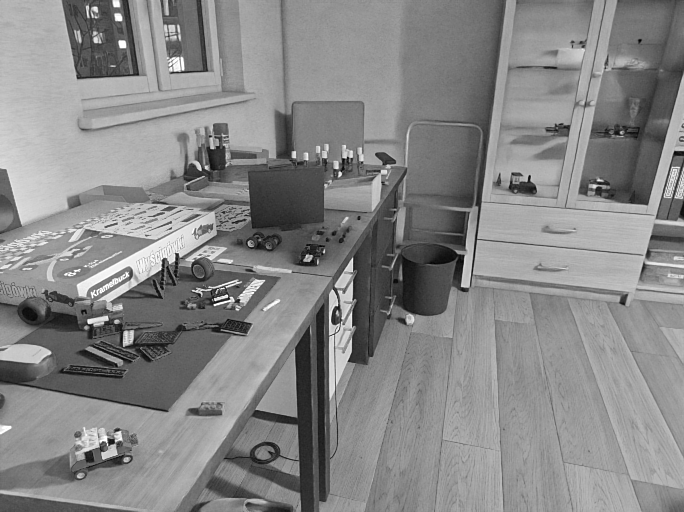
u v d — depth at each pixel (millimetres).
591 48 2091
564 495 1415
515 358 2054
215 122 2188
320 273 1074
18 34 1217
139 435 615
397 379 1915
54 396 683
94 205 1302
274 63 2742
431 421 1696
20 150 1257
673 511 1369
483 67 2604
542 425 1683
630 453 1567
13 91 1221
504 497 1407
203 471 566
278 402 1617
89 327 837
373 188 1470
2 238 1067
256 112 2585
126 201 1483
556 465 1518
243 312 903
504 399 1808
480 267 2595
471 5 2509
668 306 2495
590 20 2056
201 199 1576
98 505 456
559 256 2465
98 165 1527
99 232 1102
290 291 991
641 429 1669
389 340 2176
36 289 884
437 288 2313
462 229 2972
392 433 1641
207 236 1237
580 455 1557
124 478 553
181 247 1135
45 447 595
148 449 593
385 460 1531
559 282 2516
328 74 2827
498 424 1685
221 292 925
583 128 2216
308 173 1331
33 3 1248
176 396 680
